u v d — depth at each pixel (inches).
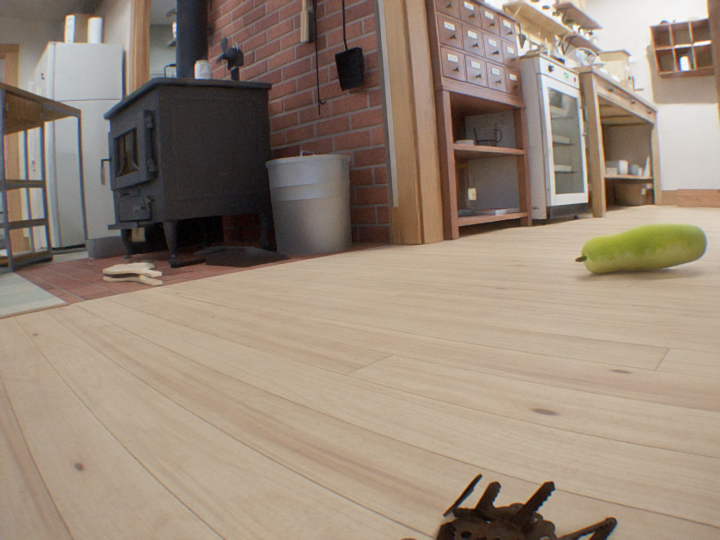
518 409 16.73
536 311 29.96
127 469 13.74
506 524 9.63
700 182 150.72
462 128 101.50
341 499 12.26
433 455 14.22
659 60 150.32
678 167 155.82
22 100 87.20
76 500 11.68
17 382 21.40
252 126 79.71
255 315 34.54
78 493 12.06
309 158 67.90
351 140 78.35
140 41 138.92
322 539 10.57
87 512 11.16
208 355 25.69
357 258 62.27
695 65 135.75
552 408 16.44
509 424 15.68
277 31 87.03
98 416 17.73
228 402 19.23
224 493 12.63
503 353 22.84
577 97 103.19
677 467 11.28
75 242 137.59
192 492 12.63
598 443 13.52
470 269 47.76
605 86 111.69
